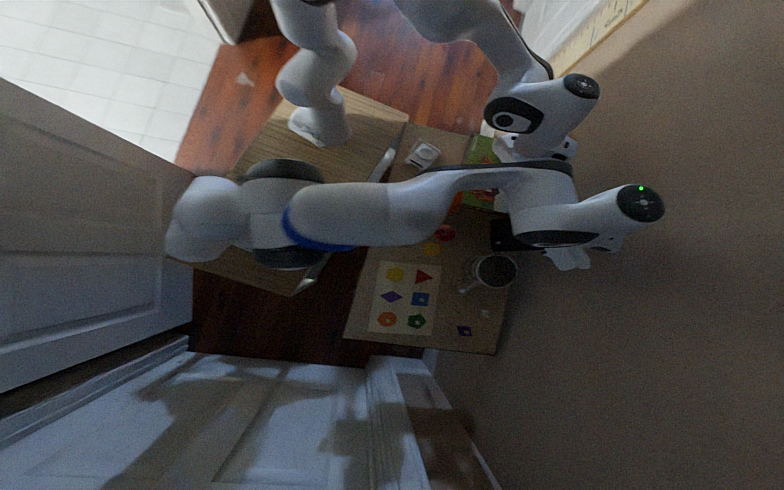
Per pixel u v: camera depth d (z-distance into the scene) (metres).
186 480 0.647
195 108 1.442
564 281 0.686
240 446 0.787
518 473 0.652
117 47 1.407
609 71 0.748
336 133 0.921
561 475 0.546
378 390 1.095
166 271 1.182
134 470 0.658
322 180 0.398
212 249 0.575
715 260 0.408
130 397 0.920
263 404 1.002
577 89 0.424
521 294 0.842
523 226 0.397
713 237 0.418
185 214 0.355
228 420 0.881
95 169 0.880
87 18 1.395
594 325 0.570
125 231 0.982
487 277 0.858
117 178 0.960
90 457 0.670
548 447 0.593
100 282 0.883
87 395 0.854
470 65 1.713
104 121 1.371
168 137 1.410
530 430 0.655
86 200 0.847
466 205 0.819
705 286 0.410
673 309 0.442
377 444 0.801
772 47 0.415
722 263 0.399
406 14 0.382
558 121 0.473
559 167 0.388
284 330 1.423
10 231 0.657
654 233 0.506
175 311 1.229
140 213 1.055
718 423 0.356
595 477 0.483
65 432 0.732
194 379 1.102
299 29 0.499
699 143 0.475
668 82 0.566
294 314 1.436
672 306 0.444
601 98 0.747
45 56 1.353
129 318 0.988
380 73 1.616
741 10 0.472
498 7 0.405
